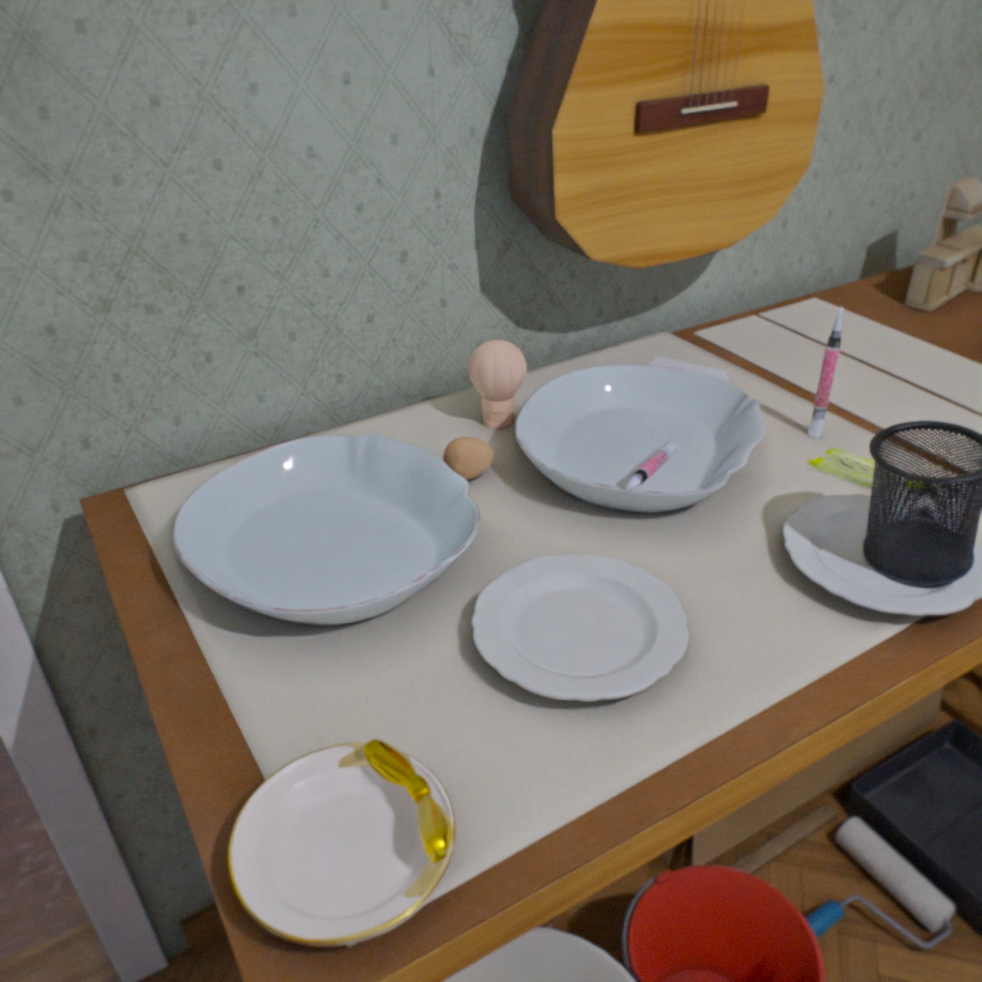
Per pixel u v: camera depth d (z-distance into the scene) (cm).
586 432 90.1
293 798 52.9
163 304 82.6
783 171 97.9
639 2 79.1
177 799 113.0
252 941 46.7
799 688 61.0
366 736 58.3
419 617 68.0
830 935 127.3
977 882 130.1
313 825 52.0
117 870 111.9
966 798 145.9
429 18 82.6
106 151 74.1
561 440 88.9
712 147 91.2
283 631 67.0
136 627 67.8
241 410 91.8
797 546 71.5
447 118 88.2
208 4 72.8
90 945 128.5
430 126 87.7
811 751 59.3
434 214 92.5
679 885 115.4
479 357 88.4
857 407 94.5
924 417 92.4
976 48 122.8
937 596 66.2
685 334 112.1
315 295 90.0
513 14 86.5
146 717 104.3
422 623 67.4
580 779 55.0
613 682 59.5
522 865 50.1
